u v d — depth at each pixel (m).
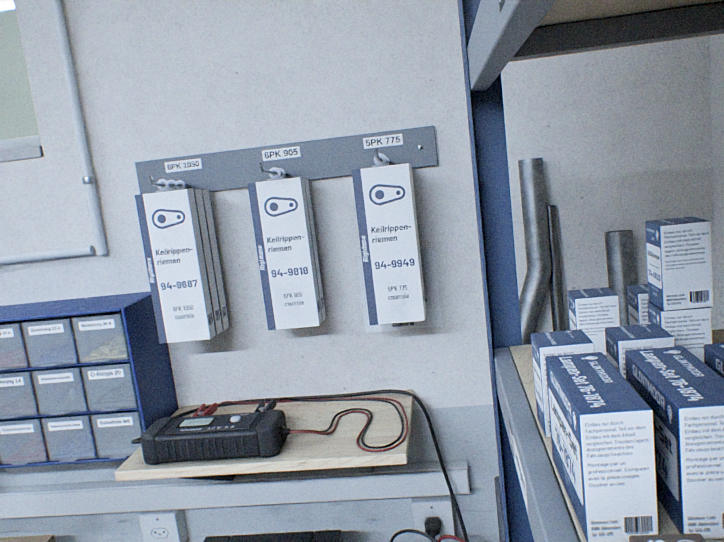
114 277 1.380
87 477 1.471
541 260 1.222
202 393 1.406
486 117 0.736
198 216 1.232
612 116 1.220
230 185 1.307
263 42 1.263
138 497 1.421
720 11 0.503
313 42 1.253
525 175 1.214
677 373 0.413
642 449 0.369
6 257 1.371
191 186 1.316
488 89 0.730
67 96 1.322
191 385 1.405
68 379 1.255
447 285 1.308
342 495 1.369
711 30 0.506
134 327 1.254
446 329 1.324
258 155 1.290
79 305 1.301
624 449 0.370
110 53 1.298
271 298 1.244
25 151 1.351
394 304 1.180
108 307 1.240
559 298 1.253
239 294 1.358
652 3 0.479
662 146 1.220
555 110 1.229
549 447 0.509
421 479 1.344
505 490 0.812
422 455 1.378
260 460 1.099
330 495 1.372
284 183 1.205
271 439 1.097
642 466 0.371
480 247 0.734
